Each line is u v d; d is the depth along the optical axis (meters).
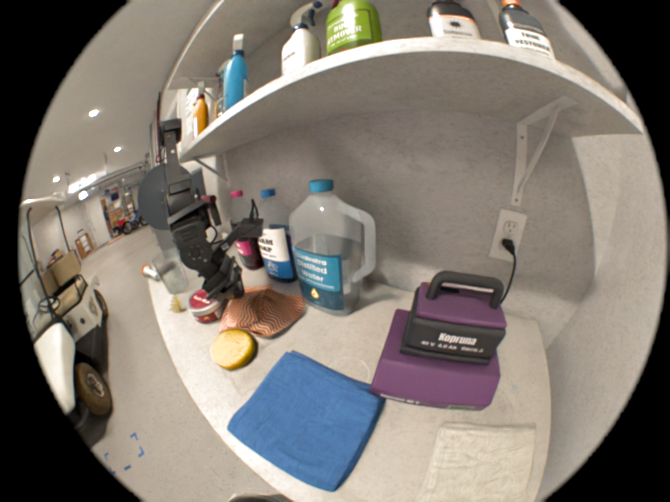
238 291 0.350
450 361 0.211
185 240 0.225
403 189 0.395
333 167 0.463
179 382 0.787
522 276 0.304
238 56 0.253
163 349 0.999
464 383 0.181
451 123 0.280
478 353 0.189
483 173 0.288
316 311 0.430
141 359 0.805
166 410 0.535
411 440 0.158
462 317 0.192
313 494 0.085
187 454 0.323
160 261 2.502
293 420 0.191
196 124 0.438
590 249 0.163
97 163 1.479
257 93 0.204
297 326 0.387
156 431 0.341
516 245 0.291
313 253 0.351
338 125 0.405
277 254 0.484
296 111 0.311
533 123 0.168
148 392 0.578
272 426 0.176
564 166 0.167
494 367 0.180
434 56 0.100
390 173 0.395
